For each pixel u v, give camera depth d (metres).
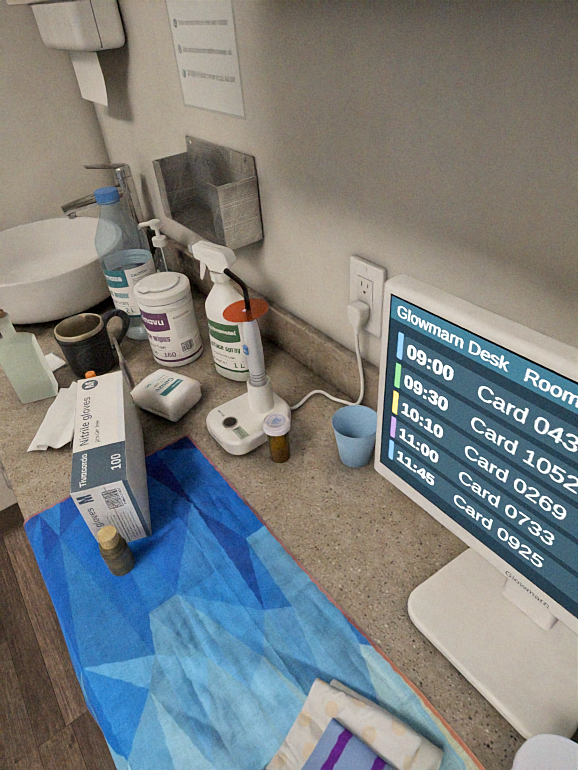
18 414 0.922
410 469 0.567
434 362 0.457
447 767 0.468
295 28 0.637
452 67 0.493
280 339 1.006
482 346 0.403
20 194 1.339
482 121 0.492
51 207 1.400
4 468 0.829
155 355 1.003
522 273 0.529
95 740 1.290
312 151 0.714
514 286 0.544
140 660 0.563
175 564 0.655
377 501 0.711
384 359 0.517
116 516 0.647
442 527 0.670
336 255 0.774
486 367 0.409
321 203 0.748
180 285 0.924
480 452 0.460
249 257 1.007
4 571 1.697
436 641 0.545
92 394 0.749
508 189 0.501
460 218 0.562
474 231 0.554
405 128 0.569
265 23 0.677
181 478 0.770
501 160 0.494
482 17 0.450
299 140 0.726
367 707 0.490
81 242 1.366
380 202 0.650
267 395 0.810
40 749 1.283
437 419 0.489
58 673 1.425
